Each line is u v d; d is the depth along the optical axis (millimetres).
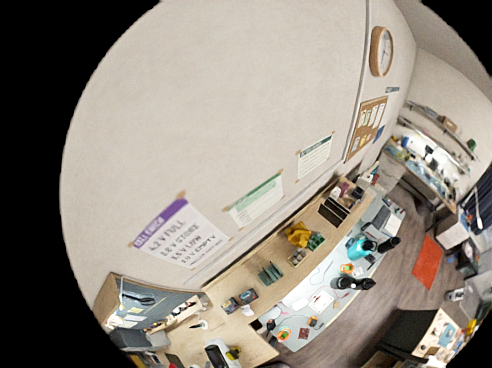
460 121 800
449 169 1352
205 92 173
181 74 121
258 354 507
